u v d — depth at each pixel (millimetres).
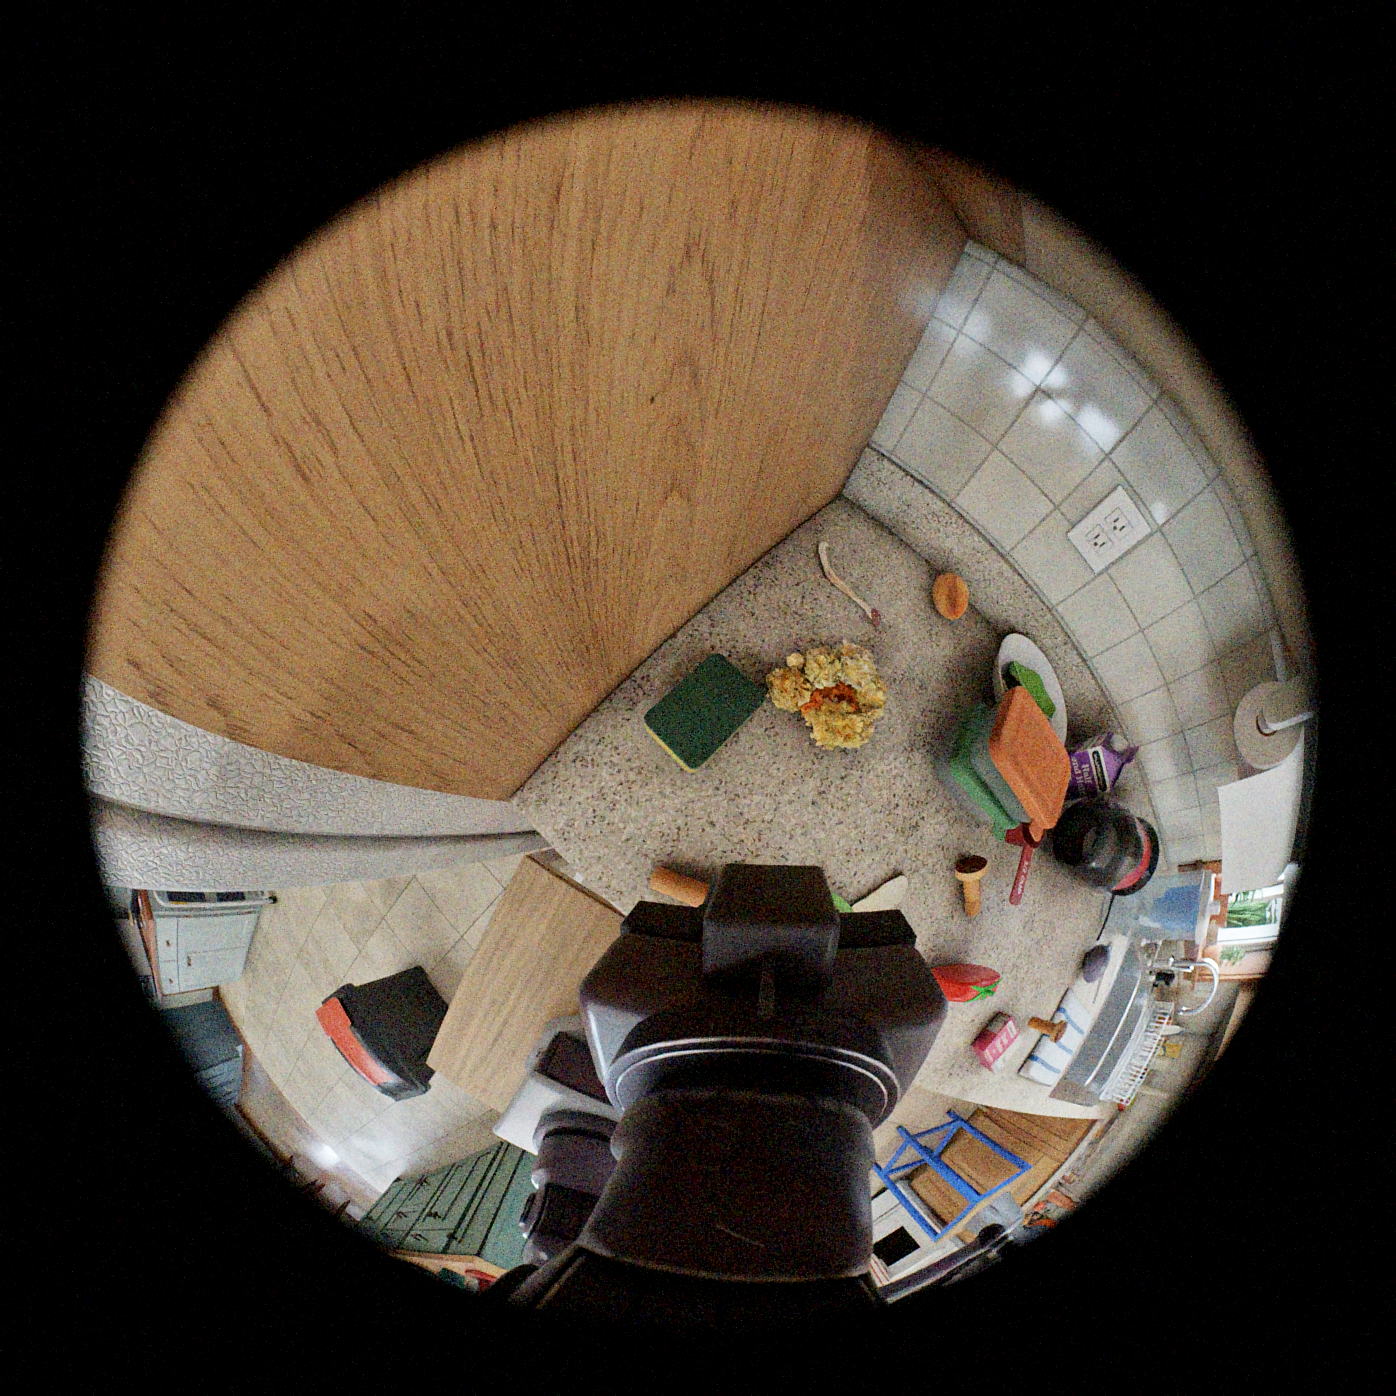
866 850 311
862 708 324
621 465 133
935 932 289
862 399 242
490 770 233
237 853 66
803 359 143
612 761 314
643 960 79
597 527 155
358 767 113
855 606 393
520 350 57
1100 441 121
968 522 346
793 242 53
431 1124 540
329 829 141
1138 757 280
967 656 397
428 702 137
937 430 281
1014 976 270
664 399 115
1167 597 144
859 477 413
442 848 314
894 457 358
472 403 61
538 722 251
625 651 294
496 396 65
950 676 382
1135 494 121
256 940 597
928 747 350
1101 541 197
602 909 442
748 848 303
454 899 994
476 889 1020
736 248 52
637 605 252
